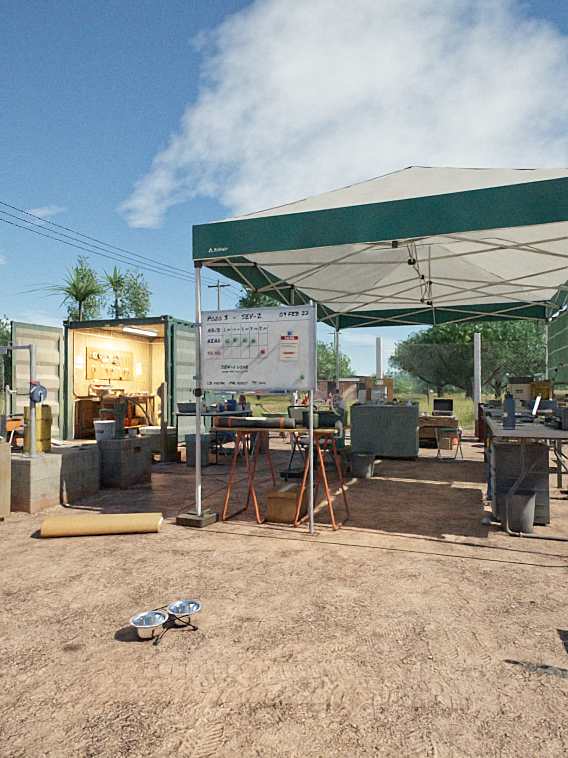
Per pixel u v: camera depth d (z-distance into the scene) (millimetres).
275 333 3653
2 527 3810
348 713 1608
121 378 11960
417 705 1649
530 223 3122
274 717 1588
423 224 3325
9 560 3069
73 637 2106
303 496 4031
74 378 10590
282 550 3203
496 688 1747
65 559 3071
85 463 4741
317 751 1445
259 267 5027
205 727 1545
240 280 4711
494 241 5518
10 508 4226
